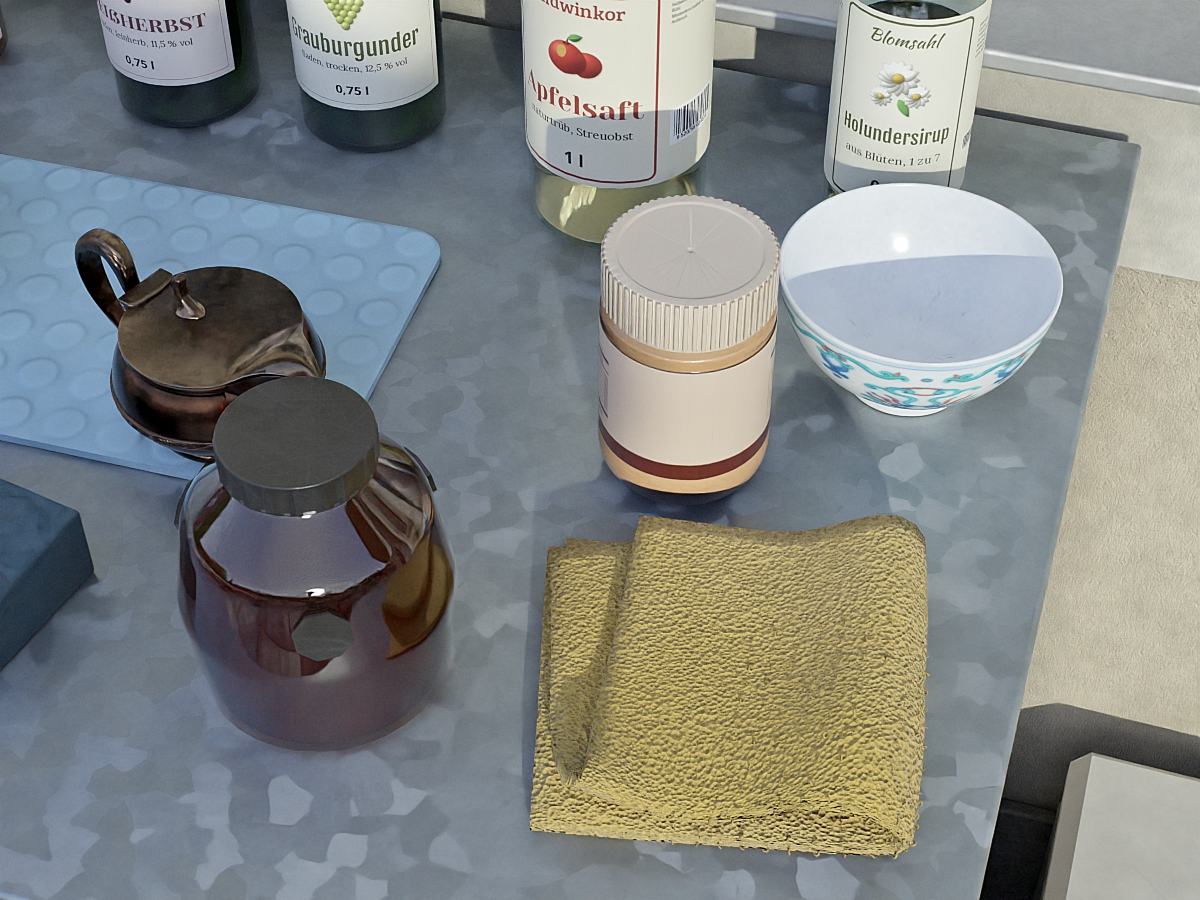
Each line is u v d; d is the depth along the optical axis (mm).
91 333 911
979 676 777
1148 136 1031
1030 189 993
